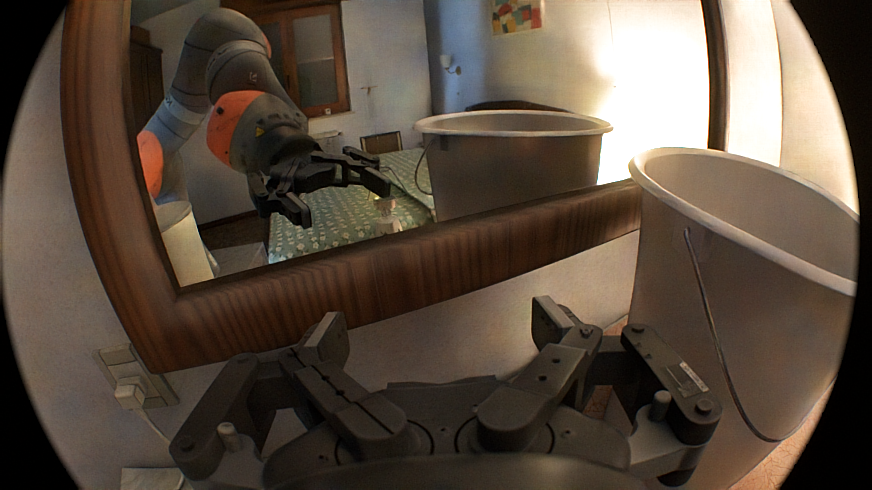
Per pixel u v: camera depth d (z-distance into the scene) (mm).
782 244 215
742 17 422
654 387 74
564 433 63
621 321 439
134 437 233
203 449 58
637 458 56
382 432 61
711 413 52
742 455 117
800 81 595
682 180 270
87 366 190
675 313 162
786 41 574
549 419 70
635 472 55
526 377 79
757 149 624
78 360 183
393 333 315
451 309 331
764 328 100
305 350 112
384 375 330
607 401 301
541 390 73
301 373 88
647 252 197
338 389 81
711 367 134
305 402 89
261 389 102
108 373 196
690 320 149
